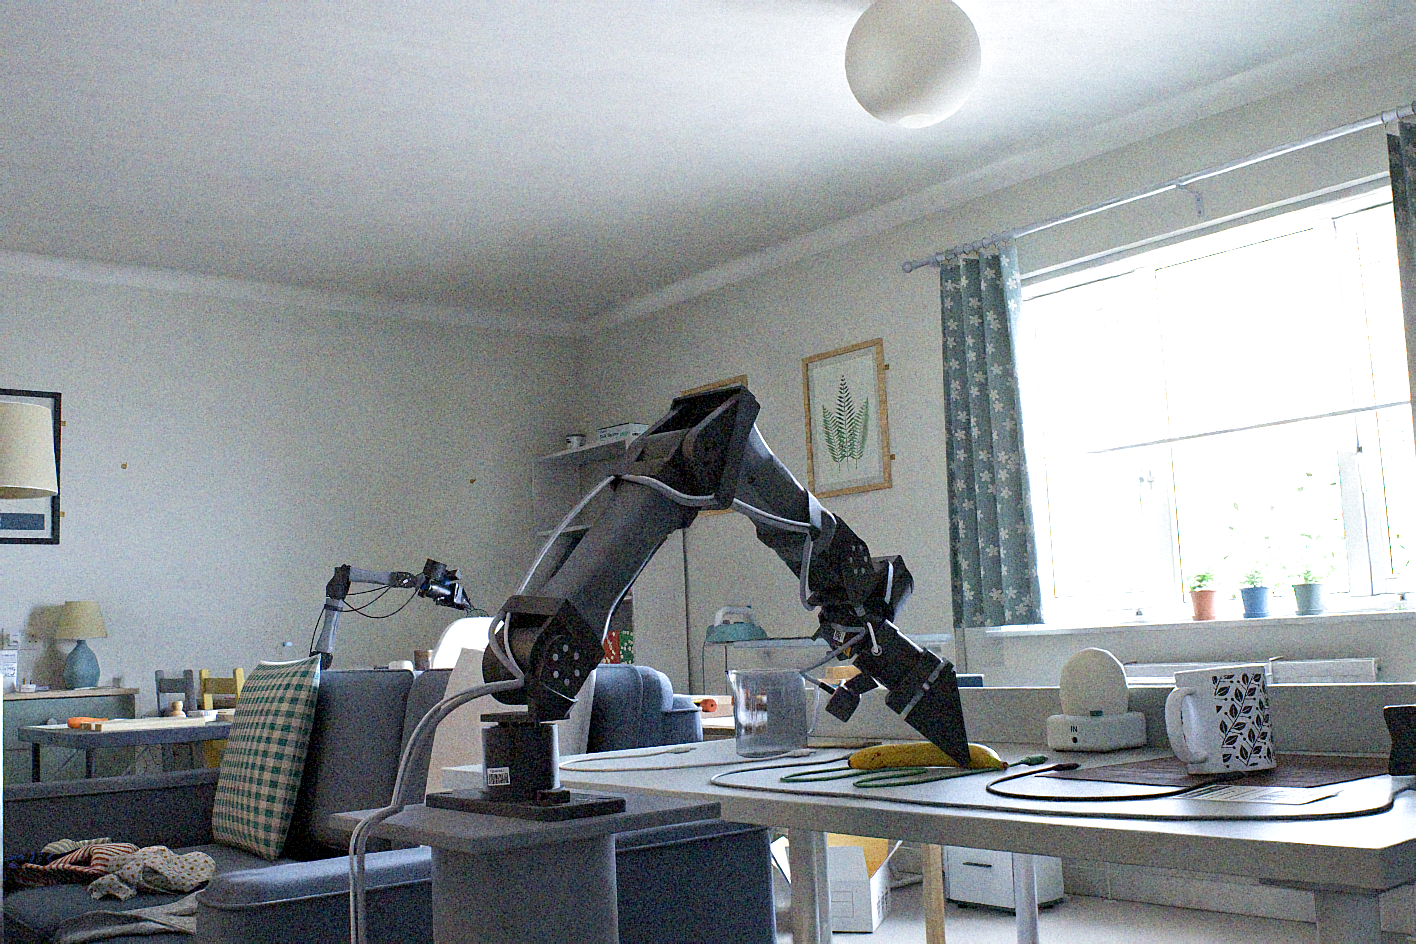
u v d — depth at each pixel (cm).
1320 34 380.9
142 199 476.0
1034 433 459.9
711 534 605.8
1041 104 427.4
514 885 102.1
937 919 266.3
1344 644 382.7
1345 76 388.4
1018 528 463.4
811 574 144.6
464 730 232.2
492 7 346.3
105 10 335.3
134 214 491.5
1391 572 389.7
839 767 149.5
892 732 189.5
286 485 591.1
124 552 544.9
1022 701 172.5
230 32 351.8
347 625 600.7
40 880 271.0
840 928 407.7
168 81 379.6
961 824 108.4
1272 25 374.3
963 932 400.0
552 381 684.1
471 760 227.9
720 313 607.1
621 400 663.4
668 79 396.8
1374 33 378.3
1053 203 468.5
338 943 168.7
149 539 551.7
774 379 577.4
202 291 577.5
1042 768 141.2
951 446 488.3
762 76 397.6
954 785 129.9
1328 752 140.8
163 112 401.1
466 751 229.7
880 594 148.9
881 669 145.4
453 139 435.7
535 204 504.2
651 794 140.2
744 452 132.5
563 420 685.4
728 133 441.8
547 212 514.2
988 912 426.5
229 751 319.5
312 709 302.3
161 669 548.3
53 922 236.5
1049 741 158.7
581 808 102.4
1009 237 469.3
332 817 110.5
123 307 556.2
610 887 107.1
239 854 301.7
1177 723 123.2
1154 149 437.9
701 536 611.2
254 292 591.3
